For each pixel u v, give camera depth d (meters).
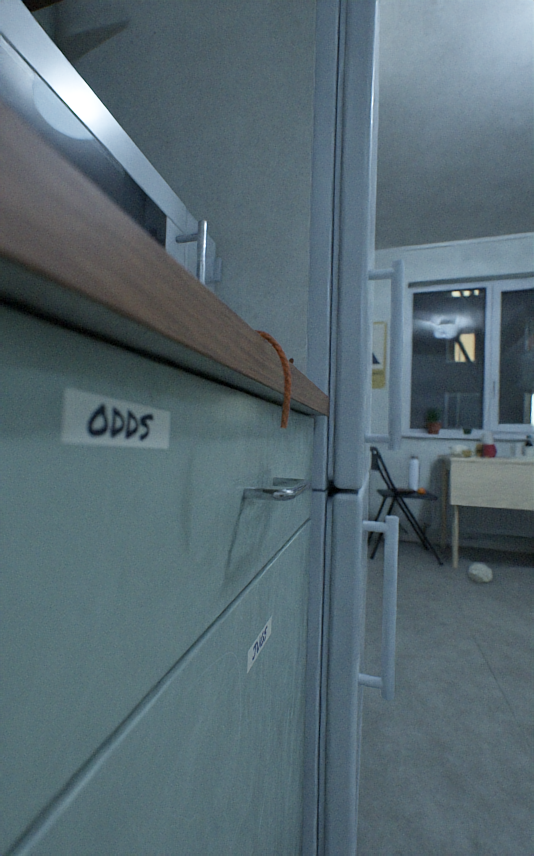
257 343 0.265
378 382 3.453
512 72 1.807
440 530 3.283
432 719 1.196
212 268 0.626
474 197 2.693
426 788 0.963
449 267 3.300
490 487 2.549
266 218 0.713
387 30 1.634
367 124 0.694
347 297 0.697
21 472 0.122
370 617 1.868
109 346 0.160
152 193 0.498
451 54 1.727
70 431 0.140
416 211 2.871
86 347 0.148
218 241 0.741
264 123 0.718
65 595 0.141
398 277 0.704
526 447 2.863
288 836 0.548
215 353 0.198
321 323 0.710
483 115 2.033
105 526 0.161
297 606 0.573
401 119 2.063
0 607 0.116
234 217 0.732
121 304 0.125
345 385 0.695
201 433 0.246
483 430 3.307
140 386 0.182
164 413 0.202
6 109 0.086
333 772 0.689
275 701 0.455
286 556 0.492
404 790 0.954
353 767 0.682
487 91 1.899
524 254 3.139
